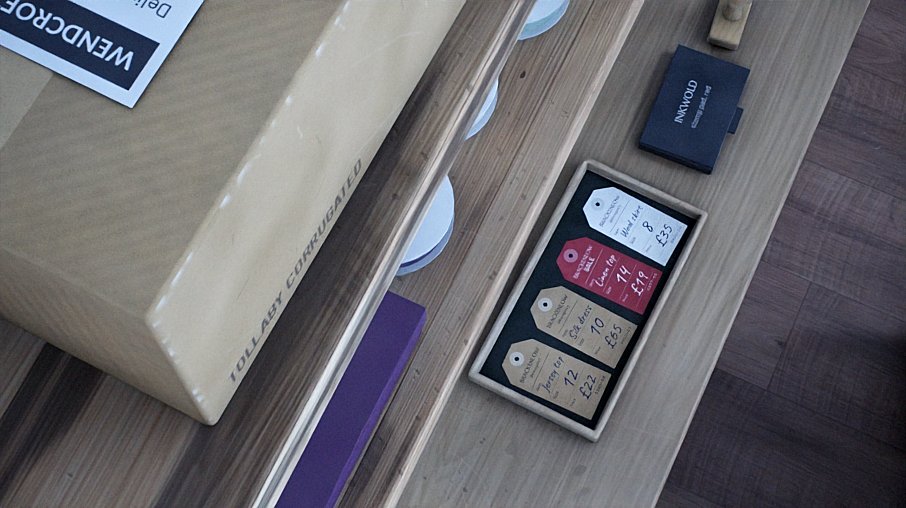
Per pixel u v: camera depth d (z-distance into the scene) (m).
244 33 0.453
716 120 1.360
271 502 0.541
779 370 2.229
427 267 0.896
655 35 1.412
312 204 0.518
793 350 2.240
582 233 1.331
